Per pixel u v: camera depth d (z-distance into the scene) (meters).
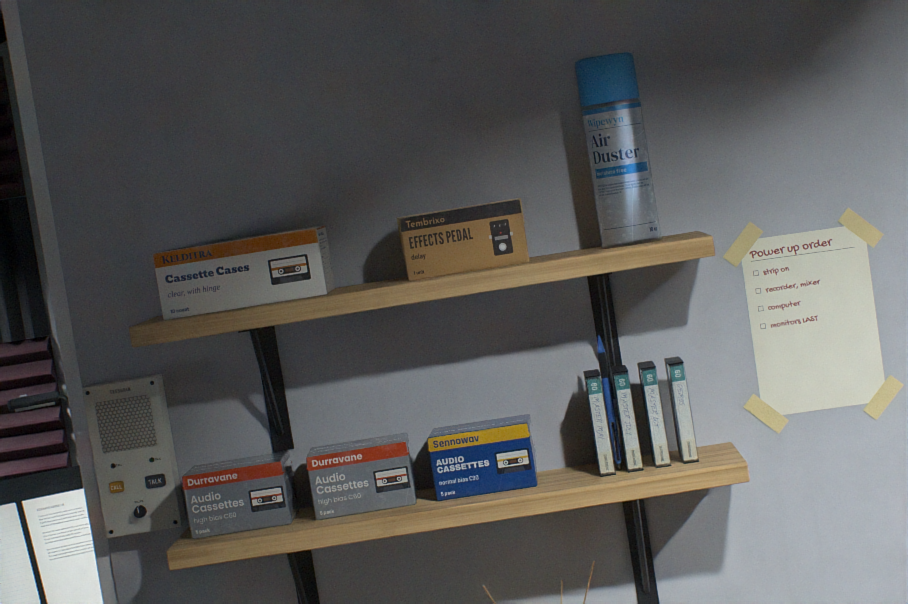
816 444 2.477
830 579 2.486
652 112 2.460
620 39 2.456
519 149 2.466
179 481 2.495
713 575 2.490
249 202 2.479
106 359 2.494
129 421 2.460
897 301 2.465
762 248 2.464
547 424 2.484
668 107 2.459
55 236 2.491
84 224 2.485
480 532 2.494
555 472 2.455
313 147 2.473
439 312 2.480
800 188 2.460
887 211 2.459
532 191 2.469
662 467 2.364
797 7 2.448
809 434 2.477
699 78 2.456
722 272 2.468
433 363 2.484
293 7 2.464
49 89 2.477
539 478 2.429
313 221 2.478
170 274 2.356
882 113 2.452
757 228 2.463
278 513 2.381
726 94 2.456
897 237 2.460
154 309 2.489
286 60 2.468
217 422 2.495
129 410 2.458
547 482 2.389
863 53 2.449
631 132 2.354
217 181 2.478
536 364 2.481
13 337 4.772
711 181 2.462
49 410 4.798
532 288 2.475
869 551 2.483
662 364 2.477
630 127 2.354
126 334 2.492
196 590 2.507
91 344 2.494
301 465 2.495
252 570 2.504
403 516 2.324
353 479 2.375
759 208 2.463
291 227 2.479
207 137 2.475
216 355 2.490
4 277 4.767
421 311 2.481
